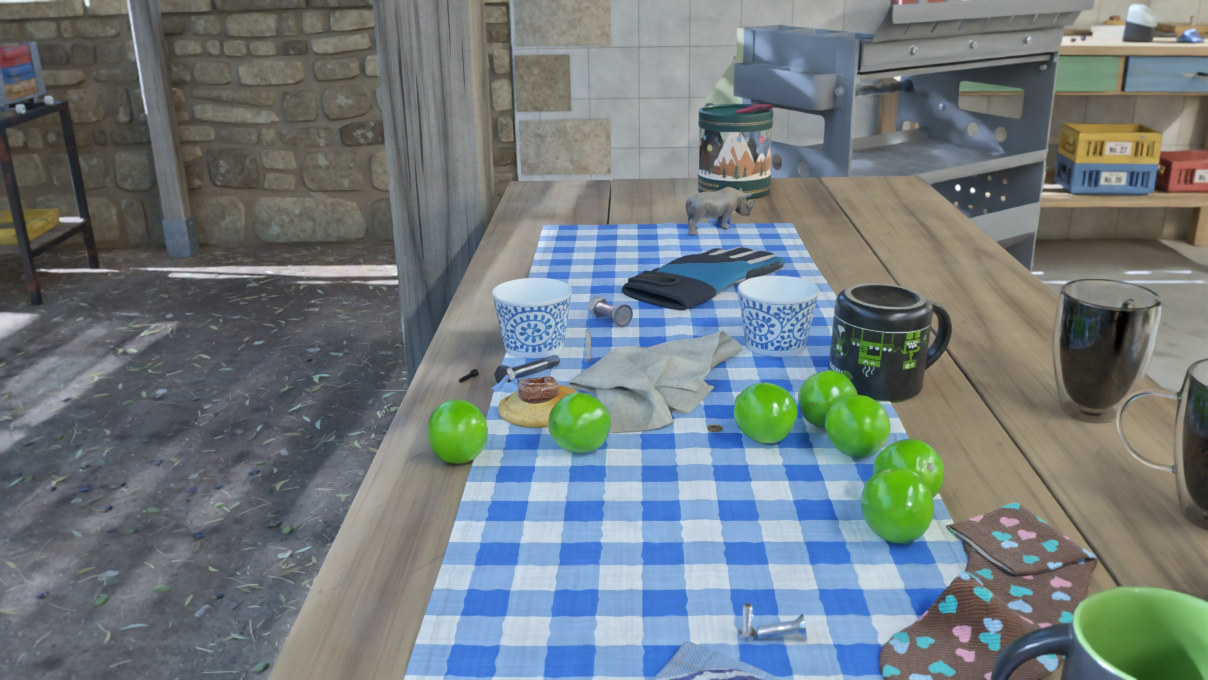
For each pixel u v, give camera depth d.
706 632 0.662
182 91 4.209
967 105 4.121
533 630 0.670
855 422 0.850
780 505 0.808
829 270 1.366
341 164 4.283
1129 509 0.792
